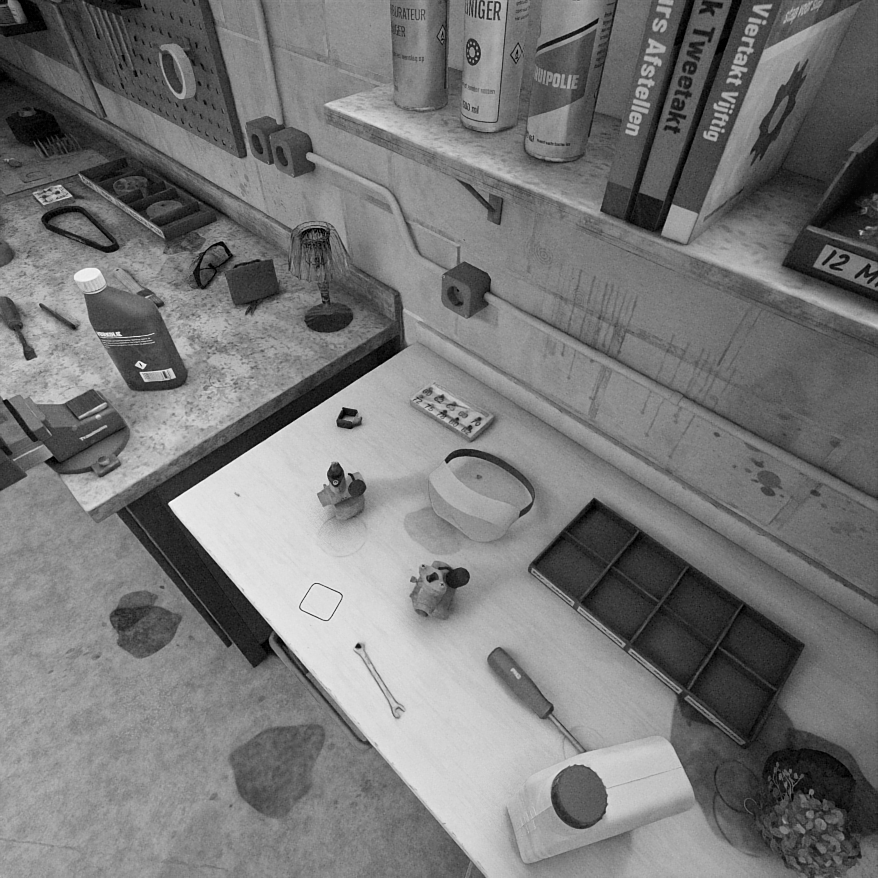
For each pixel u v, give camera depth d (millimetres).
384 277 1148
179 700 1526
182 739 1462
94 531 1878
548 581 786
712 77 377
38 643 1626
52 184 1592
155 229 1394
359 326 1168
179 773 1411
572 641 749
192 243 1382
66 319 1155
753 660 730
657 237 452
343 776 1409
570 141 533
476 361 1057
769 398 699
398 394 1062
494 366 1043
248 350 1113
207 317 1184
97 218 1463
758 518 811
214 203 1485
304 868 1286
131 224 1444
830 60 461
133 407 1005
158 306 1201
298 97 1017
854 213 442
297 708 1515
